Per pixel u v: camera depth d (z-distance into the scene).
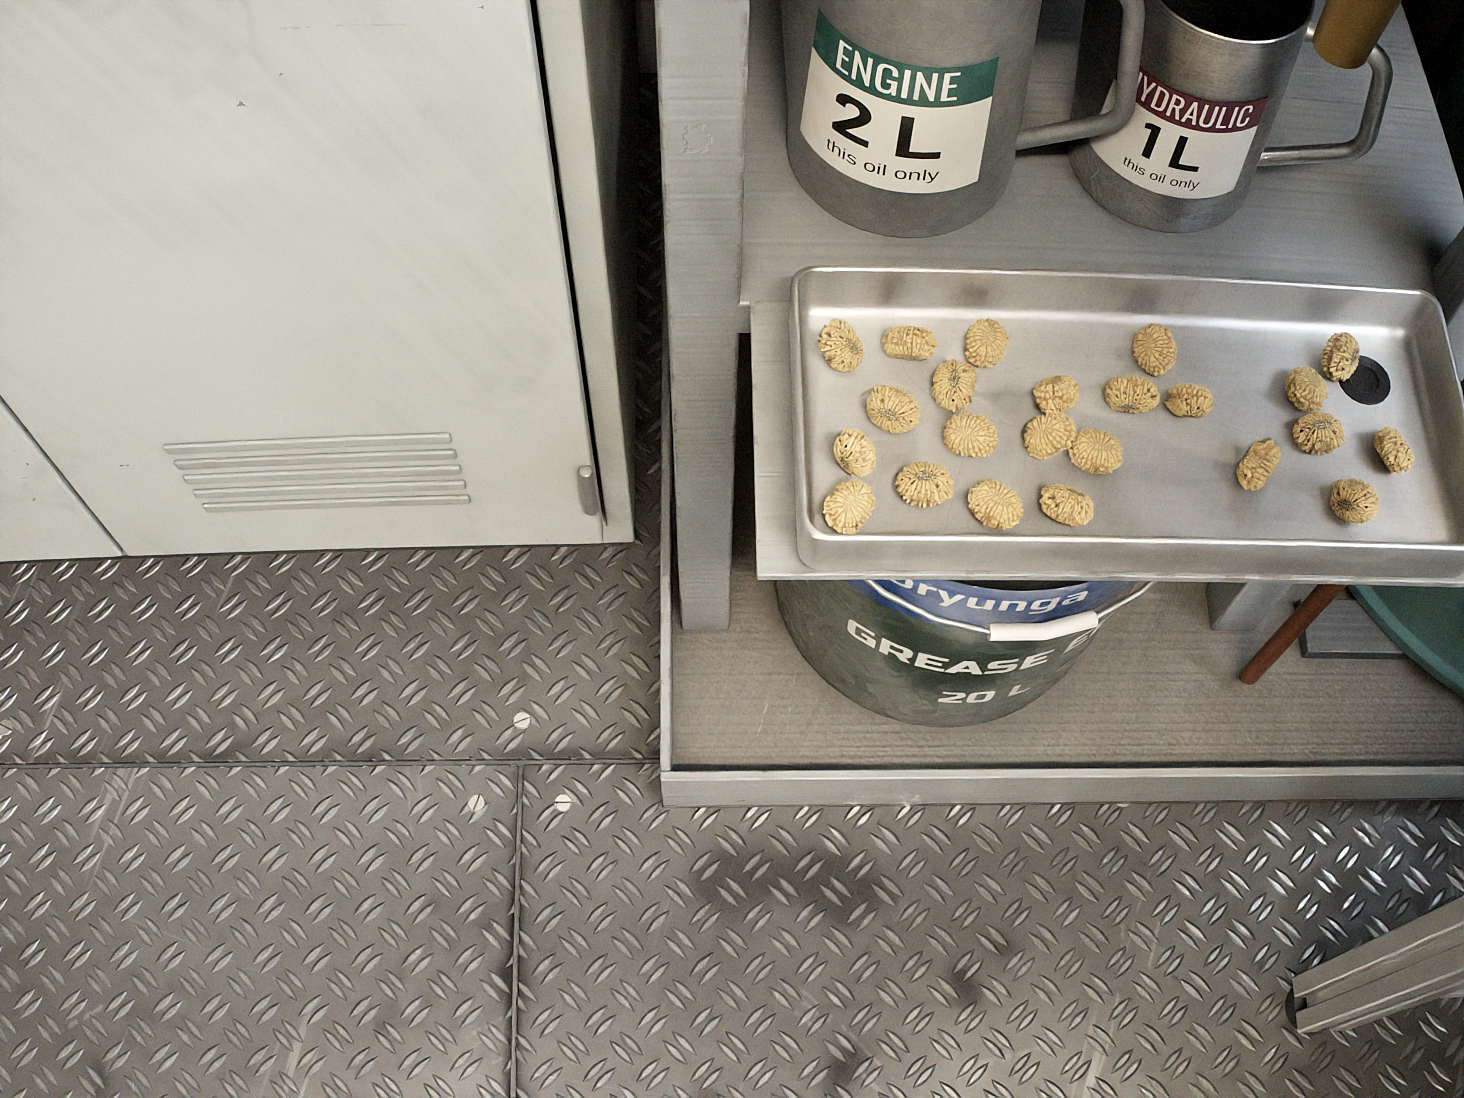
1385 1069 1.127
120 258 0.776
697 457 0.963
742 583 1.254
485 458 1.007
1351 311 0.768
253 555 1.279
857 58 0.697
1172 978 1.154
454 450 0.993
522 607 1.258
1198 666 1.225
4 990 1.169
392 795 1.212
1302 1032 1.117
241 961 1.173
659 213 1.377
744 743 1.213
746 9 0.589
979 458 0.758
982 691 1.117
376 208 0.747
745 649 1.237
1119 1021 1.146
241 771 1.221
